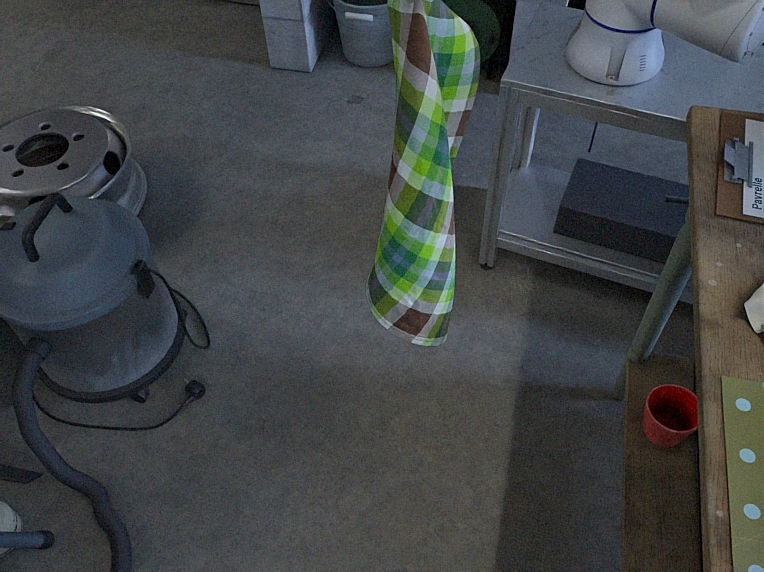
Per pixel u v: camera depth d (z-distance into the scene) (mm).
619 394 1692
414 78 699
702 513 767
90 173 1976
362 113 2404
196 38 2699
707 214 1004
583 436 1667
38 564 1522
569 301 1905
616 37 1410
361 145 2306
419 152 753
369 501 1586
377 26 2413
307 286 1960
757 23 1224
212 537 1547
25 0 2896
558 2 2137
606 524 1541
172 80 2544
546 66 1517
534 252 1850
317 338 1855
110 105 2467
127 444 1686
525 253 1867
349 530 1548
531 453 1645
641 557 1323
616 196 1790
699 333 890
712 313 901
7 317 1465
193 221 2121
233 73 2560
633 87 1466
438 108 730
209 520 1570
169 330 1738
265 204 2156
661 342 1819
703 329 888
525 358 1801
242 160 2278
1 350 1858
